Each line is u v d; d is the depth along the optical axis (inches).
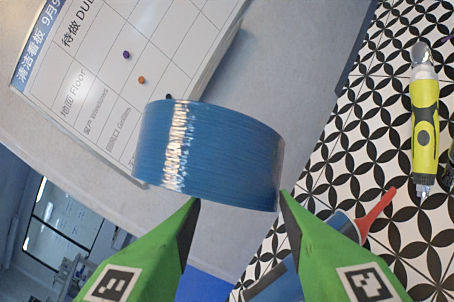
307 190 16.15
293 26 39.00
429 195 8.18
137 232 36.96
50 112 27.10
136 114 32.22
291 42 39.62
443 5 9.85
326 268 2.63
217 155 4.73
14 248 143.92
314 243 3.23
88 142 30.33
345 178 13.56
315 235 3.43
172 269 3.68
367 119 13.72
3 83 23.34
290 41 39.49
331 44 43.41
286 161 45.48
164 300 3.19
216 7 32.72
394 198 9.96
